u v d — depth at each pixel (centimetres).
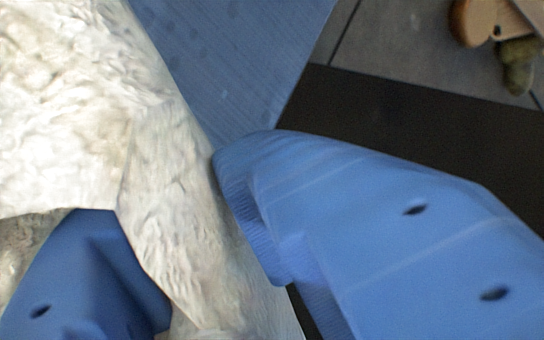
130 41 9.0
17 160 8.7
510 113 126.6
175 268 8.6
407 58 207.5
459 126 126.7
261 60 39.0
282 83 40.1
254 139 9.1
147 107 8.4
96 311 8.2
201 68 36.8
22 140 8.7
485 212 7.3
